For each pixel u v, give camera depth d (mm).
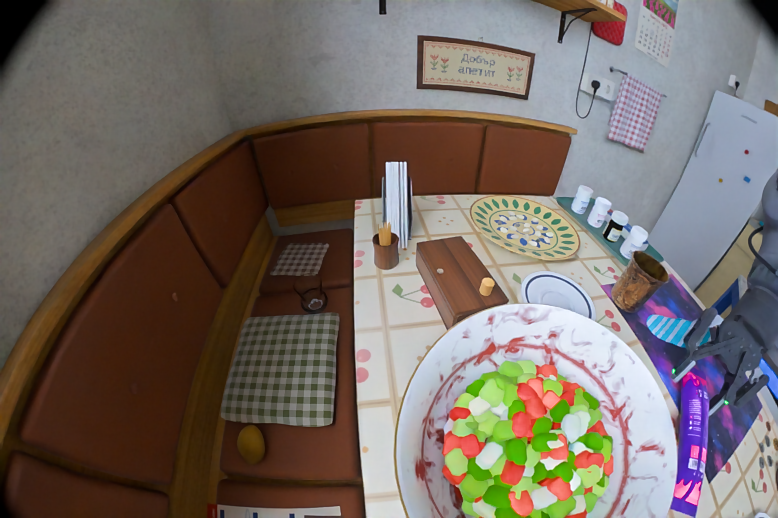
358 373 254
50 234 153
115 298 242
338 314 657
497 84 695
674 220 1084
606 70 612
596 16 401
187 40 355
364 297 328
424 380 173
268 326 610
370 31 549
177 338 380
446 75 671
